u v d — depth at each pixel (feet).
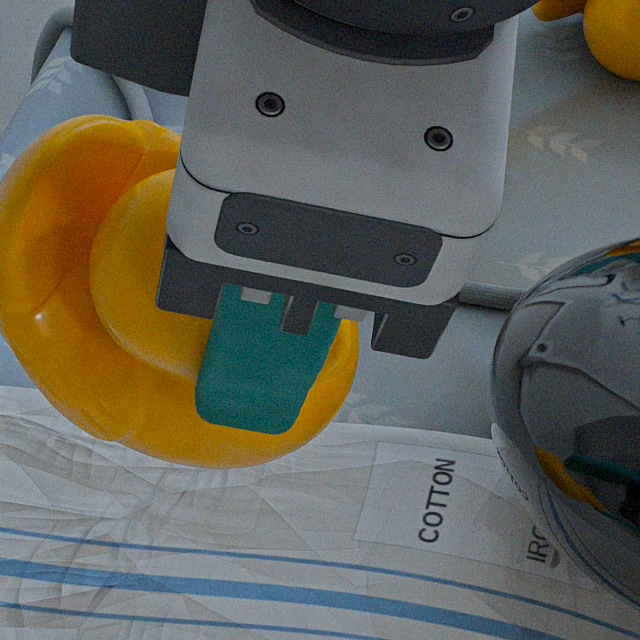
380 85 0.910
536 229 2.006
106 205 1.355
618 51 2.178
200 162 0.886
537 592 1.592
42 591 1.560
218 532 1.625
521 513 1.660
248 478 1.675
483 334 1.864
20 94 3.644
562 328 1.570
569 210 2.036
